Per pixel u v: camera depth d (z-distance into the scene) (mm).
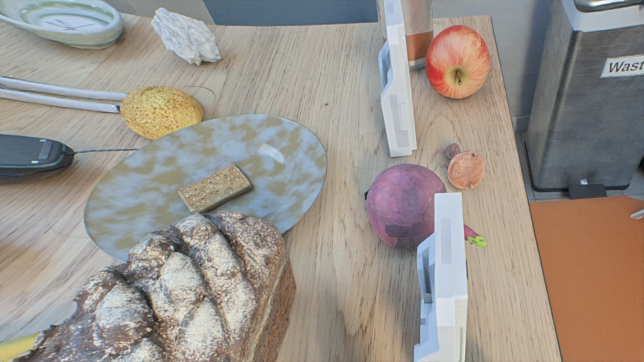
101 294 214
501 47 1304
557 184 1340
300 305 316
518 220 355
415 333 296
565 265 672
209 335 205
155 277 223
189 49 515
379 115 460
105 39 541
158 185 393
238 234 247
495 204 368
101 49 554
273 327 268
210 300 214
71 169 423
